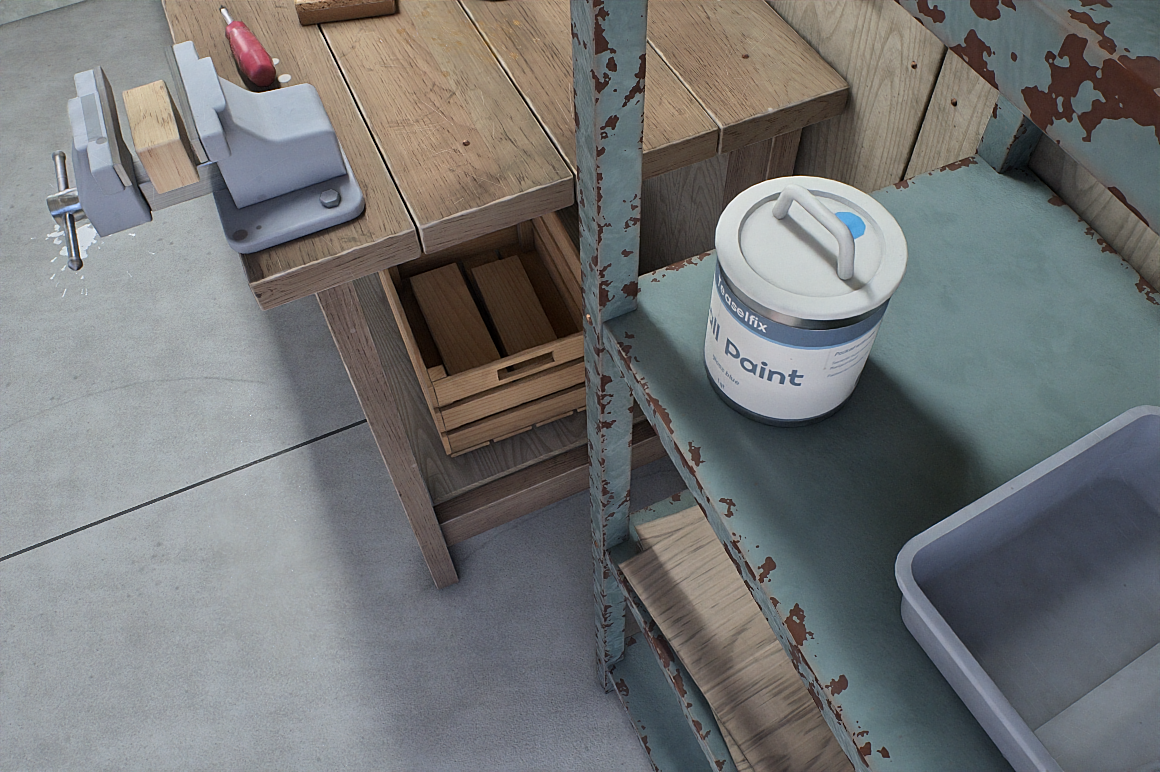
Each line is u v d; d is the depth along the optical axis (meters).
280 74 0.969
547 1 1.034
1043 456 0.592
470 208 0.847
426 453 1.486
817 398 0.581
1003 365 0.635
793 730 0.843
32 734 1.430
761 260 0.533
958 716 0.500
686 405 0.621
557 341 1.349
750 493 0.582
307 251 0.820
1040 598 0.534
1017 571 0.544
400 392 1.555
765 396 0.584
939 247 0.699
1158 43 0.196
